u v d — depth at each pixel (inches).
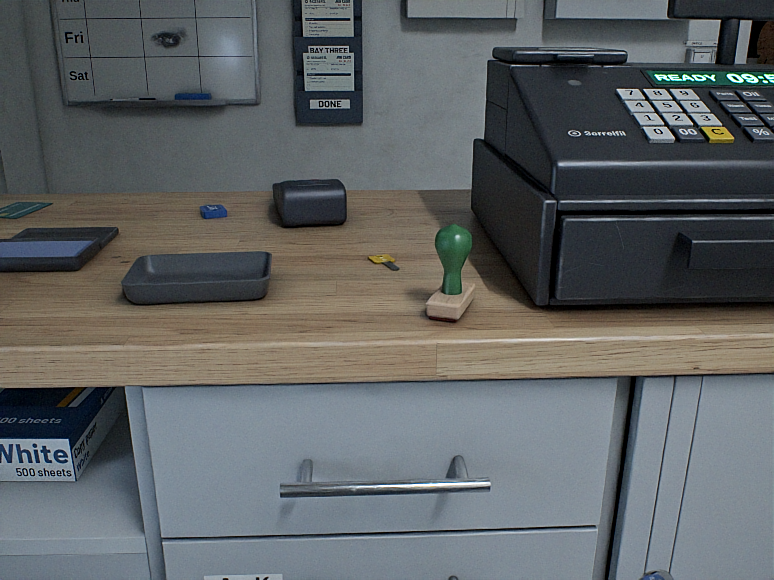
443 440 24.36
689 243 22.85
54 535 25.98
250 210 38.62
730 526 26.17
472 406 23.97
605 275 23.99
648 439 24.73
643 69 30.08
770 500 25.87
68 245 30.46
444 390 23.72
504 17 83.50
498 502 25.31
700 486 25.50
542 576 26.51
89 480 29.20
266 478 24.53
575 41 88.03
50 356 22.17
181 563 25.56
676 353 23.14
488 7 83.05
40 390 32.08
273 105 88.93
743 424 24.72
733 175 24.31
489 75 34.29
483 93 89.63
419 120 90.38
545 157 24.74
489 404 23.98
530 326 23.69
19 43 83.06
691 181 24.31
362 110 88.15
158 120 88.86
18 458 28.68
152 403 23.39
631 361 23.16
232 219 36.81
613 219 23.37
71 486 28.81
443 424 24.15
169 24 84.70
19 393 31.80
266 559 25.66
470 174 92.97
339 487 22.84
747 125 25.98
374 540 25.60
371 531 25.46
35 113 87.36
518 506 25.40
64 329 23.38
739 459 25.20
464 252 23.82
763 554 26.69
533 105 27.17
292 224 34.98
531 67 29.97
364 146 91.14
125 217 37.22
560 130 25.64
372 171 92.25
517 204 27.29
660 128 25.54
